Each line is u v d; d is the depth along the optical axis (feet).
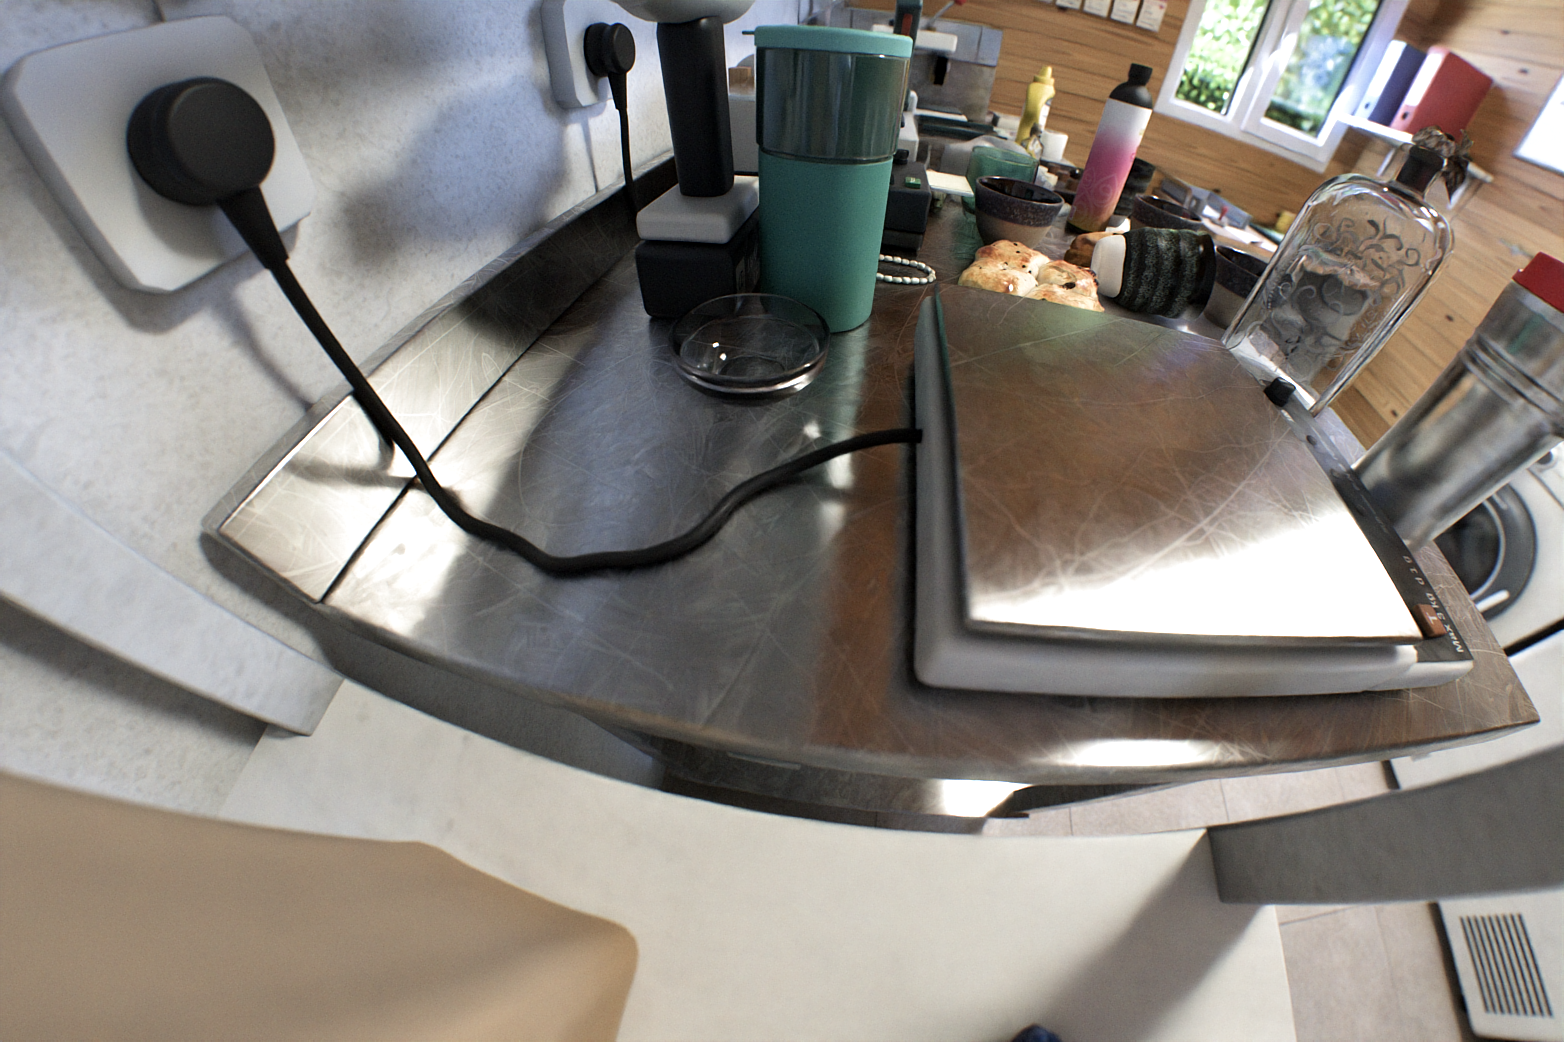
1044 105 2.502
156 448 0.324
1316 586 0.427
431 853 0.355
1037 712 0.505
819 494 0.721
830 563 0.638
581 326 1.013
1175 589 0.425
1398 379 4.127
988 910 0.401
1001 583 0.426
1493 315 0.461
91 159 0.188
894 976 0.356
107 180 0.207
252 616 0.451
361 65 0.469
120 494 0.286
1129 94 1.335
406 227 0.644
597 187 1.203
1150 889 0.403
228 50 0.272
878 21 3.308
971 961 0.365
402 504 0.638
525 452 0.737
